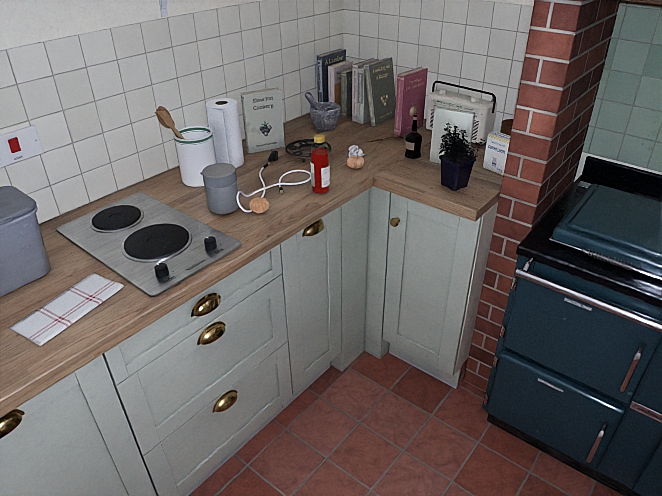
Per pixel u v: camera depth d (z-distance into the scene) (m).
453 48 2.025
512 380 1.715
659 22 1.546
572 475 1.797
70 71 1.449
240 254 1.385
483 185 1.712
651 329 1.322
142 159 1.740
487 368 2.056
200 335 1.423
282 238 1.497
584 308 1.424
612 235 1.420
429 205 1.676
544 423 1.707
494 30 1.890
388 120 2.241
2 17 1.269
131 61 1.583
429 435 1.953
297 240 1.631
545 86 1.430
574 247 1.463
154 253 1.362
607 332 1.409
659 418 1.457
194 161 1.671
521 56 1.869
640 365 1.386
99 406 1.226
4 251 1.200
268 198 1.650
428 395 2.116
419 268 1.897
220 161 1.818
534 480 1.786
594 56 1.561
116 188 1.700
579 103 1.608
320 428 1.987
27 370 1.037
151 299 1.229
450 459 1.864
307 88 2.268
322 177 1.632
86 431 1.230
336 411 2.054
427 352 2.061
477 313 1.964
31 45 1.340
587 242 1.434
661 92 1.628
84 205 1.627
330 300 1.927
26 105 1.385
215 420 1.633
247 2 1.859
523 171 1.588
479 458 1.865
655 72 1.614
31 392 1.019
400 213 1.827
